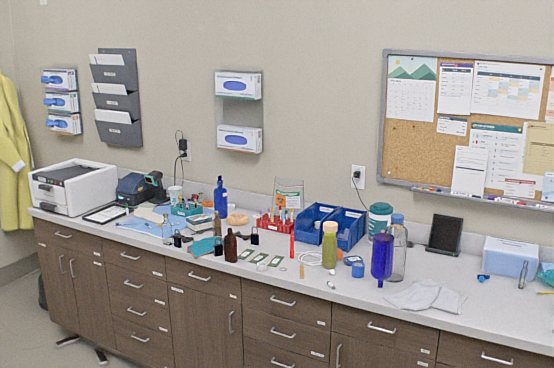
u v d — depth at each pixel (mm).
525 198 2163
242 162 2846
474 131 2193
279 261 2281
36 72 3496
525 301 1939
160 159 3137
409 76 2265
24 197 3606
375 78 2357
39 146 3696
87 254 2771
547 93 2010
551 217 2142
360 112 2438
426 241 2430
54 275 2991
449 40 2153
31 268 3960
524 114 2074
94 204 2872
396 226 2043
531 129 2075
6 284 3768
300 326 2187
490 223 2279
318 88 2508
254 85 2590
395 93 2316
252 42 2613
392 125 2366
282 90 2606
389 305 1934
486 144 2183
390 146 2398
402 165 2395
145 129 3130
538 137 2070
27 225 3661
